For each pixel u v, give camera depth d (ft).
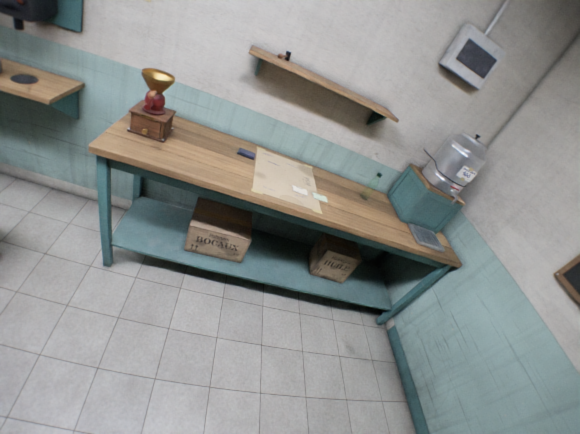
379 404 5.637
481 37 4.130
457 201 5.510
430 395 5.455
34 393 3.423
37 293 4.435
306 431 4.687
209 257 5.865
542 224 4.313
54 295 4.558
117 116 5.166
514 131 5.231
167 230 5.920
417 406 5.630
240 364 5.157
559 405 3.288
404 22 4.248
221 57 4.582
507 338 4.359
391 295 7.632
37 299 4.366
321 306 7.094
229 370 4.987
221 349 5.224
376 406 5.576
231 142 5.311
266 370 5.274
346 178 6.332
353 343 6.614
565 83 4.317
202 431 4.069
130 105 5.040
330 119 5.416
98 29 4.109
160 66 4.614
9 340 3.723
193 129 5.087
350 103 5.205
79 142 5.472
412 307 6.758
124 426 3.672
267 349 5.618
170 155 4.165
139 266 5.780
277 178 4.987
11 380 3.386
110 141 3.811
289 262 6.769
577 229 3.745
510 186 5.083
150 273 5.775
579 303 3.419
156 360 4.580
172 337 4.997
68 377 3.789
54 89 4.097
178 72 4.706
